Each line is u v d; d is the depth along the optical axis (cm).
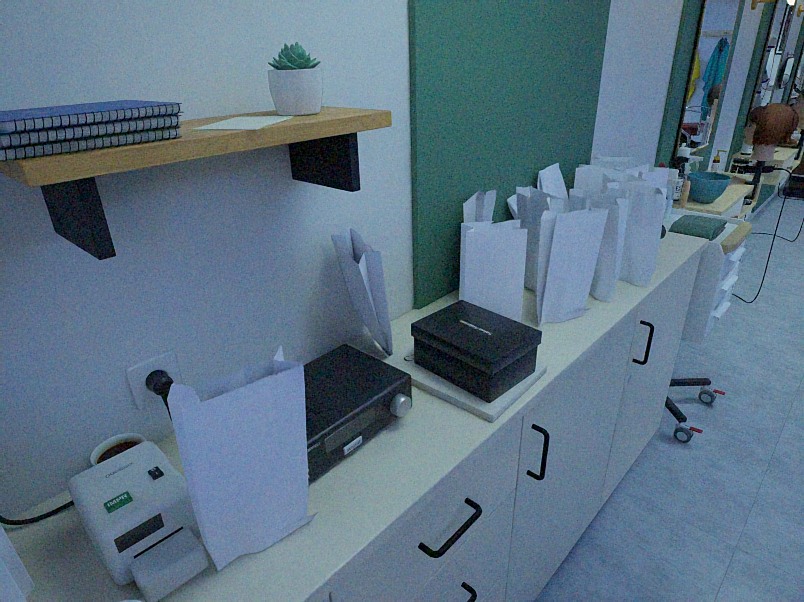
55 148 52.9
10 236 67.2
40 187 68.1
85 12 66.3
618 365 142.3
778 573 161.3
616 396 149.9
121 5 69.0
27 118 50.1
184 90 78.1
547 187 158.3
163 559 64.5
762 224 470.5
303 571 67.5
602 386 136.7
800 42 419.0
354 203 110.2
